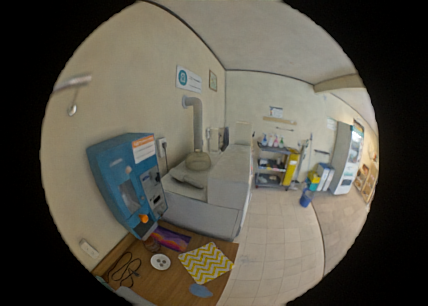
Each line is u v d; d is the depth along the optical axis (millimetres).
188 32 646
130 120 478
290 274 465
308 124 1902
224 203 482
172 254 445
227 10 315
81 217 181
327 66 516
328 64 451
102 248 220
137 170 364
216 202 494
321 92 1292
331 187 1629
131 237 450
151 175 433
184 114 973
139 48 341
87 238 157
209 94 1467
